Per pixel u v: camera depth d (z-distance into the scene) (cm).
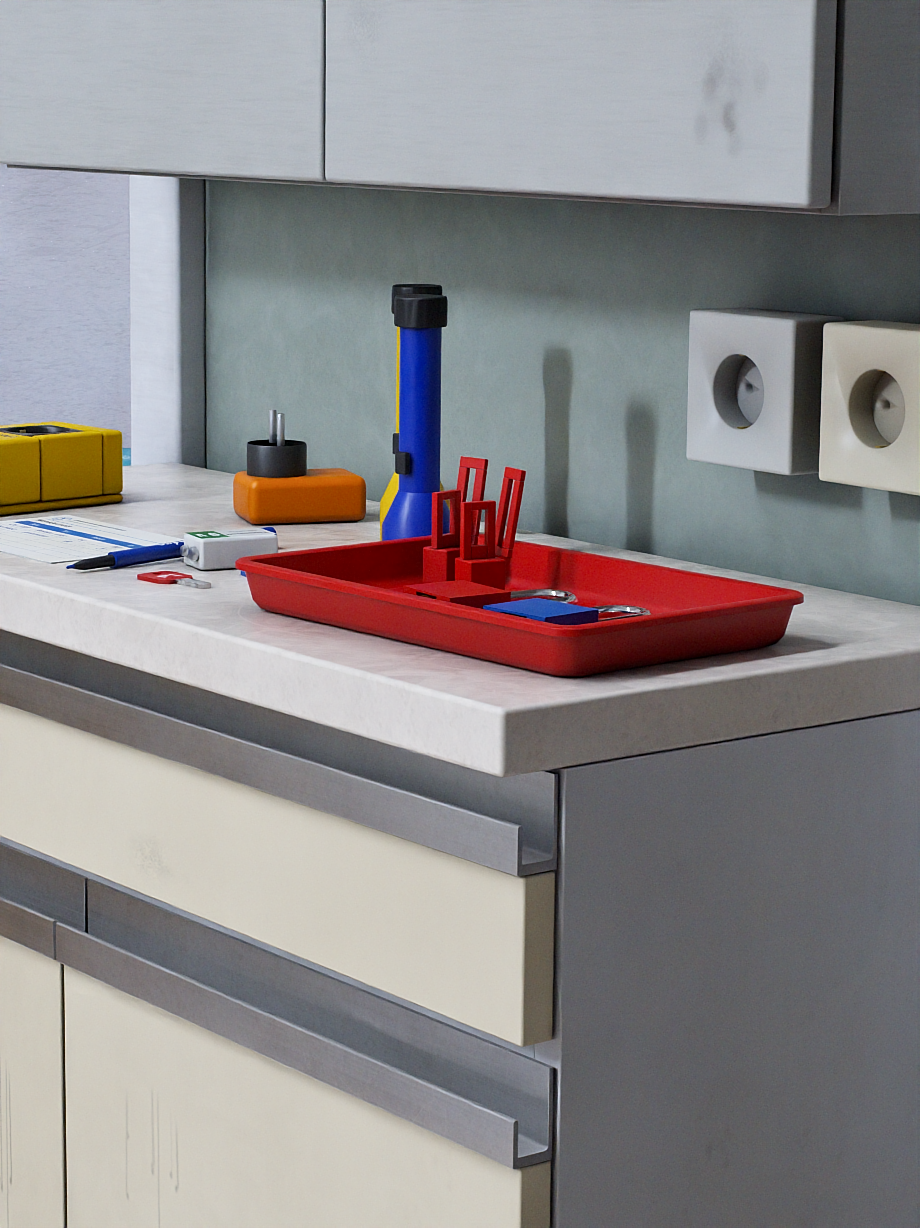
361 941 139.1
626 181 144.2
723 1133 138.2
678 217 167.7
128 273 484.3
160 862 152.4
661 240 169.0
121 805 154.9
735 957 137.1
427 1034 138.3
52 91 185.3
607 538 175.2
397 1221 139.0
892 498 156.8
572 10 146.1
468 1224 134.6
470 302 183.2
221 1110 150.1
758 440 157.2
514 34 149.8
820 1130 142.2
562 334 176.6
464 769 134.1
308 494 178.3
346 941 140.0
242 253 202.1
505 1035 131.1
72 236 477.1
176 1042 152.9
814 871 139.4
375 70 159.1
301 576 145.0
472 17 152.2
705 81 139.2
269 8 166.2
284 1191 146.3
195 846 149.6
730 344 158.2
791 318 155.2
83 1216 162.2
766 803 136.9
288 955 147.6
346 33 160.8
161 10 174.8
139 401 209.6
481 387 183.1
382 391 191.1
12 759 163.5
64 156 184.9
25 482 181.6
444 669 135.1
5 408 474.2
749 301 163.8
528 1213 131.9
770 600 139.3
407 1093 136.6
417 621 139.6
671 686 132.4
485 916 131.4
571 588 152.5
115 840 155.7
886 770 141.4
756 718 135.7
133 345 209.5
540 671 134.0
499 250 180.5
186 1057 152.3
